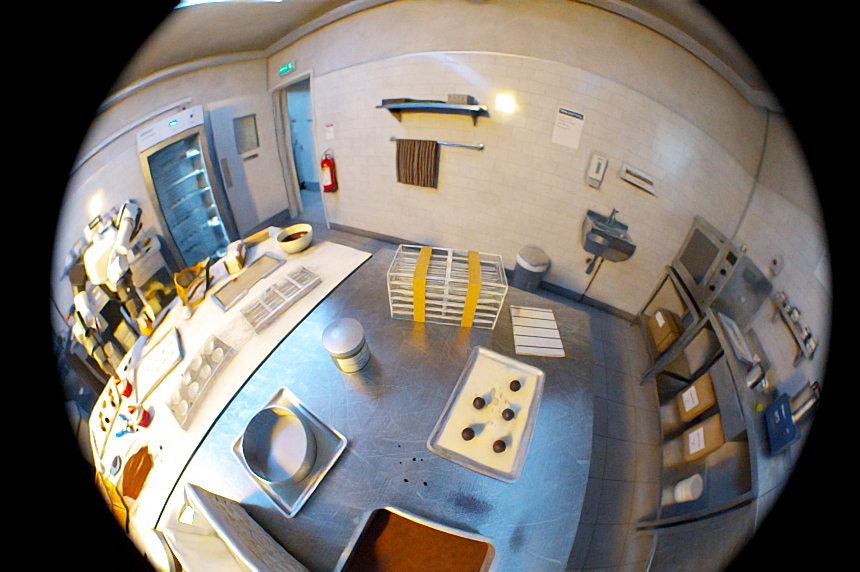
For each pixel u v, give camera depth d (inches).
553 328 23.36
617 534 23.21
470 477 13.02
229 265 26.08
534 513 10.73
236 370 16.37
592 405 17.04
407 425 15.70
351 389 17.36
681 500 18.31
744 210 25.45
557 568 6.99
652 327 61.21
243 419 13.25
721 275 28.11
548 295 83.44
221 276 26.36
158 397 10.60
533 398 17.69
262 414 12.92
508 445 14.70
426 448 14.50
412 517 9.14
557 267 77.82
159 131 18.98
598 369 59.26
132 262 27.89
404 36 42.20
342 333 17.26
